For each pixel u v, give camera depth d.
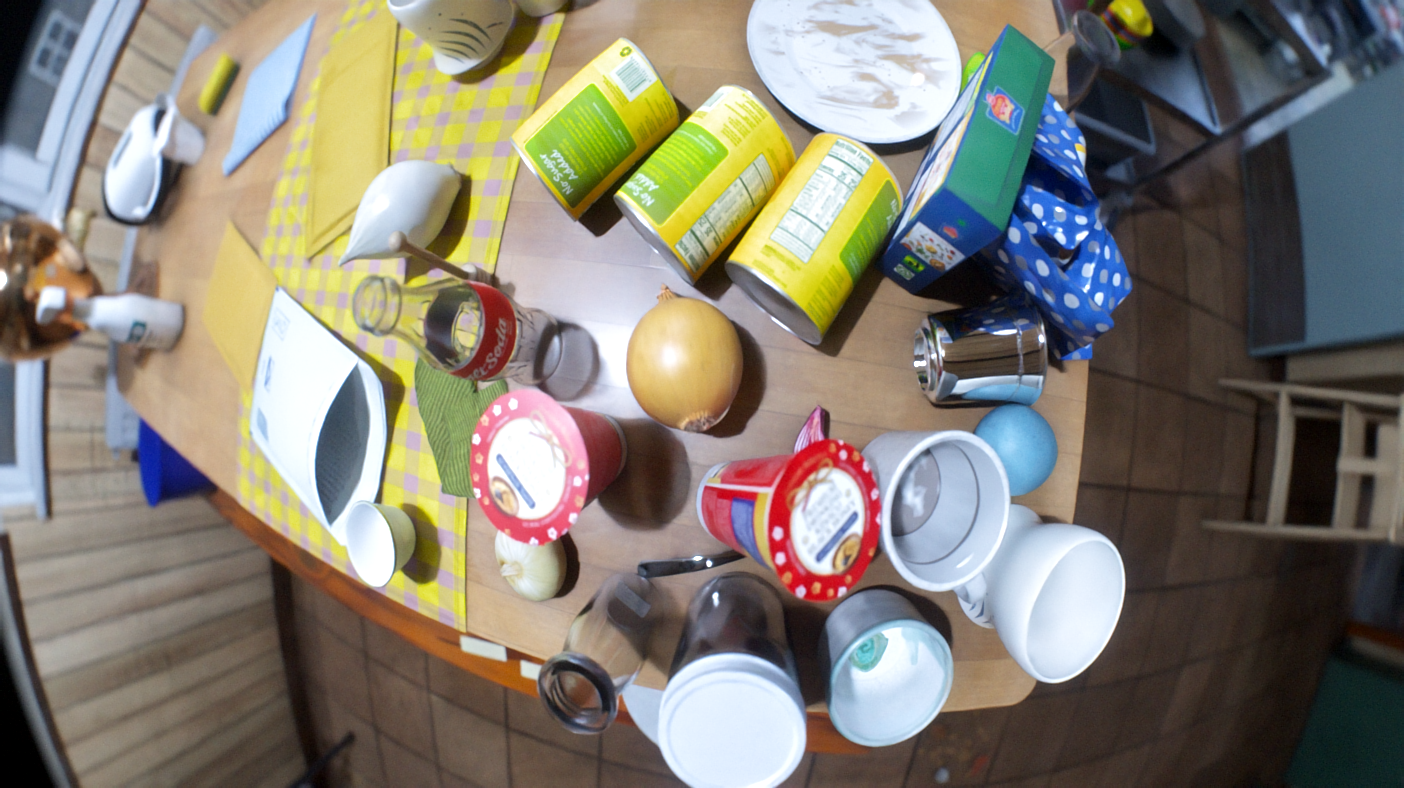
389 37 0.329
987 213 0.186
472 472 0.203
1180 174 1.074
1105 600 0.209
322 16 0.347
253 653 0.800
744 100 0.247
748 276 0.262
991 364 0.251
